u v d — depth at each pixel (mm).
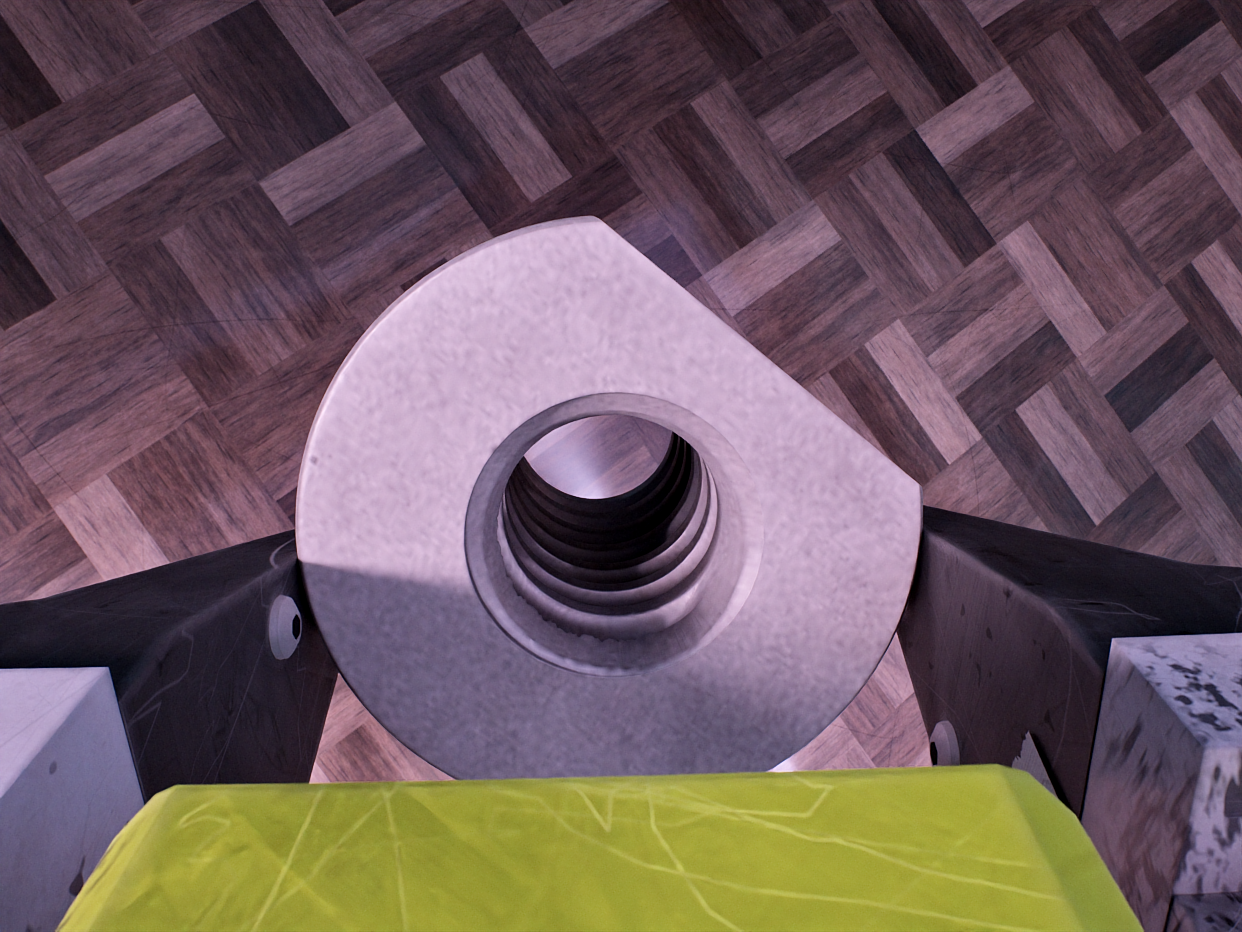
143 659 69
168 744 71
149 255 355
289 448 356
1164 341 444
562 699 103
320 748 344
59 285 347
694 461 127
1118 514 427
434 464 97
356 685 102
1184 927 55
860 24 432
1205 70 472
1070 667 68
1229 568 81
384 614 100
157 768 69
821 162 419
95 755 62
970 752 90
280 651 93
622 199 397
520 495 137
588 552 131
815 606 103
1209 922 54
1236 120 472
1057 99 450
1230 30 479
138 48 364
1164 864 57
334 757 345
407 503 98
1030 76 448
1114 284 443
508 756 105
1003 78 445
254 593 89
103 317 348
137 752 67
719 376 96
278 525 352
